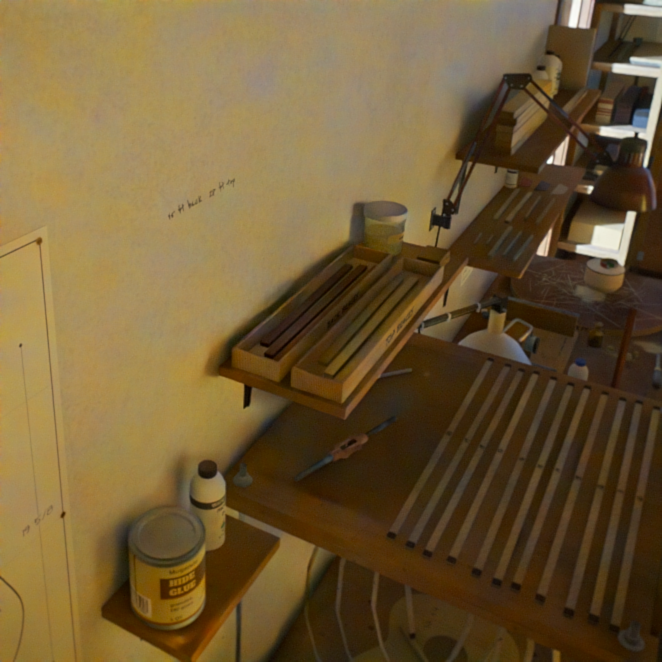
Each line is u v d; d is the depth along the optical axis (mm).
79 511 1074
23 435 936
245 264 1342
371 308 1495
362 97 1636
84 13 874
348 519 1333
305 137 1439
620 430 1570
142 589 1123
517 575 1224
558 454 1499
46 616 1057
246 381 1312
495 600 1187
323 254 1638
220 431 1398
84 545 1103
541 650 1880
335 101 1521
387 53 1706
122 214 1013
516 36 2750
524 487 1414
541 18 3057
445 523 1322
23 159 842
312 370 1314
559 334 2888
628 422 1595
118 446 1123
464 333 2916
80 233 949
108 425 1090
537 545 1289
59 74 861
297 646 1906
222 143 1190
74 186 922
